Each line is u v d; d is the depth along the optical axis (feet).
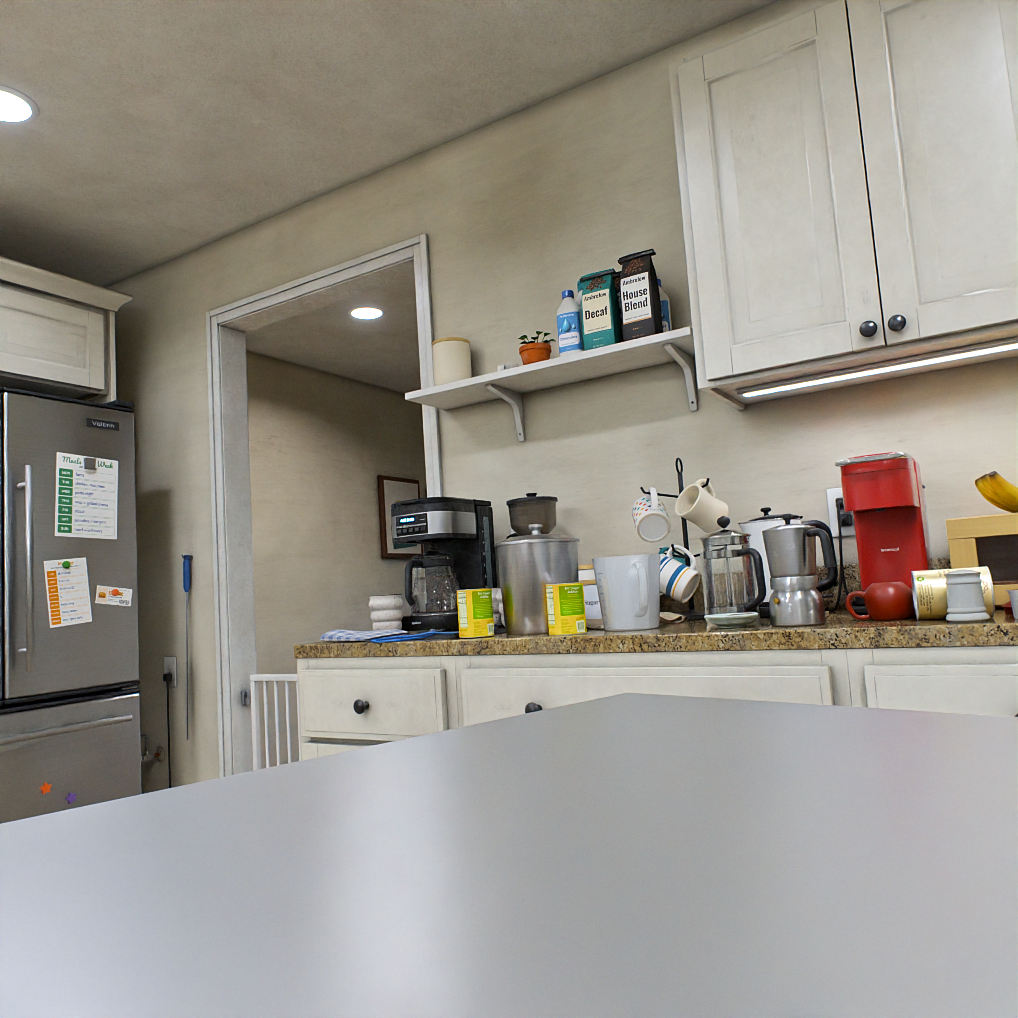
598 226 7.402
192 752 10.020
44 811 8.202
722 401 6.232
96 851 1.399
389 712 5.637
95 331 9.905
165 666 10.354
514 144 7.937
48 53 6.676
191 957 0.945
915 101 5.059
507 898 1.061
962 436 5.775
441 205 8.380
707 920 0.952
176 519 10.414
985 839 1.164
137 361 11.029
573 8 6.560
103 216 9.451
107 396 10.034
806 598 4.546
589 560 7.281
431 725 5.441
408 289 12.317
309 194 9.259
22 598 8.245
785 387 5.881
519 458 7.725
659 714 2.437
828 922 0.925
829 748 1.822
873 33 5.202
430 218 8.448
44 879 1.266
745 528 5.878
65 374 9.520
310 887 1.151
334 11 6.416
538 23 6.707
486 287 8.028
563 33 6.848
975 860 1.085
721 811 1.389
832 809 1.358
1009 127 4.778
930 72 5.018
